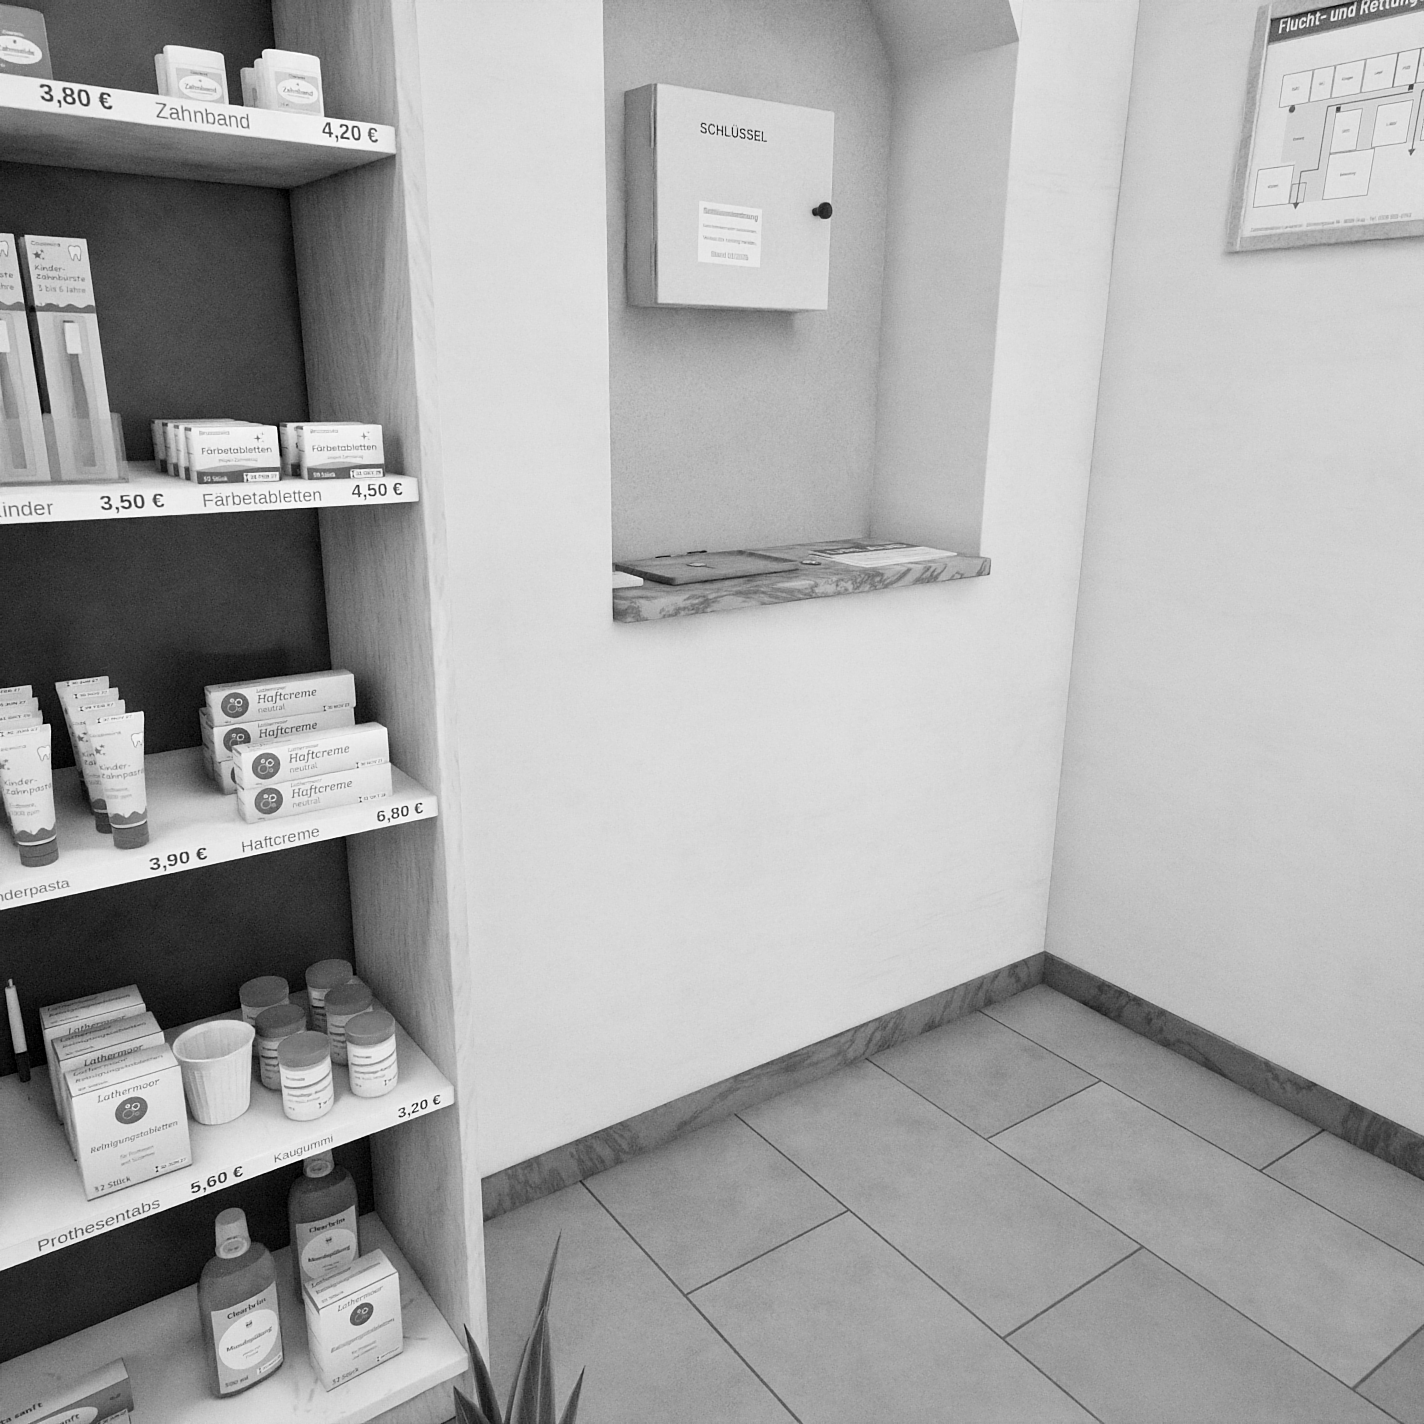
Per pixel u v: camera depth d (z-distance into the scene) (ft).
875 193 6.962
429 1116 4.642
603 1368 5.043
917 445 7.119
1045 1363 5.099
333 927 5.024
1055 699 7.580
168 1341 4.754
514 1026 5.740
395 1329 4.650
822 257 6.501
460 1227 4.544
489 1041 5.676
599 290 5.094
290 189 4.253
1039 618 7.300
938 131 6.630
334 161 3.633
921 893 7.267
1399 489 5.854
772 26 6.317
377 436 3.705
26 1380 4.582
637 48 5.912
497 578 5.132
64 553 4.123
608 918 5.916
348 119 3.731
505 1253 5.675
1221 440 6.549
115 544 4.206
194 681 4.466
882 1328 5.264
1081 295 6.834
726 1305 5.379
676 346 6.431
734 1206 6.000
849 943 6.994
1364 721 6.164
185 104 3.150
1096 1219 5.948
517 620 5.235
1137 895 7.468
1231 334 6.413
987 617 7.022
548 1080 5.938
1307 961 6.626
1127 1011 7.634
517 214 4.810
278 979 4.575
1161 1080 7.102
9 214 3.818
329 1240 4.870
